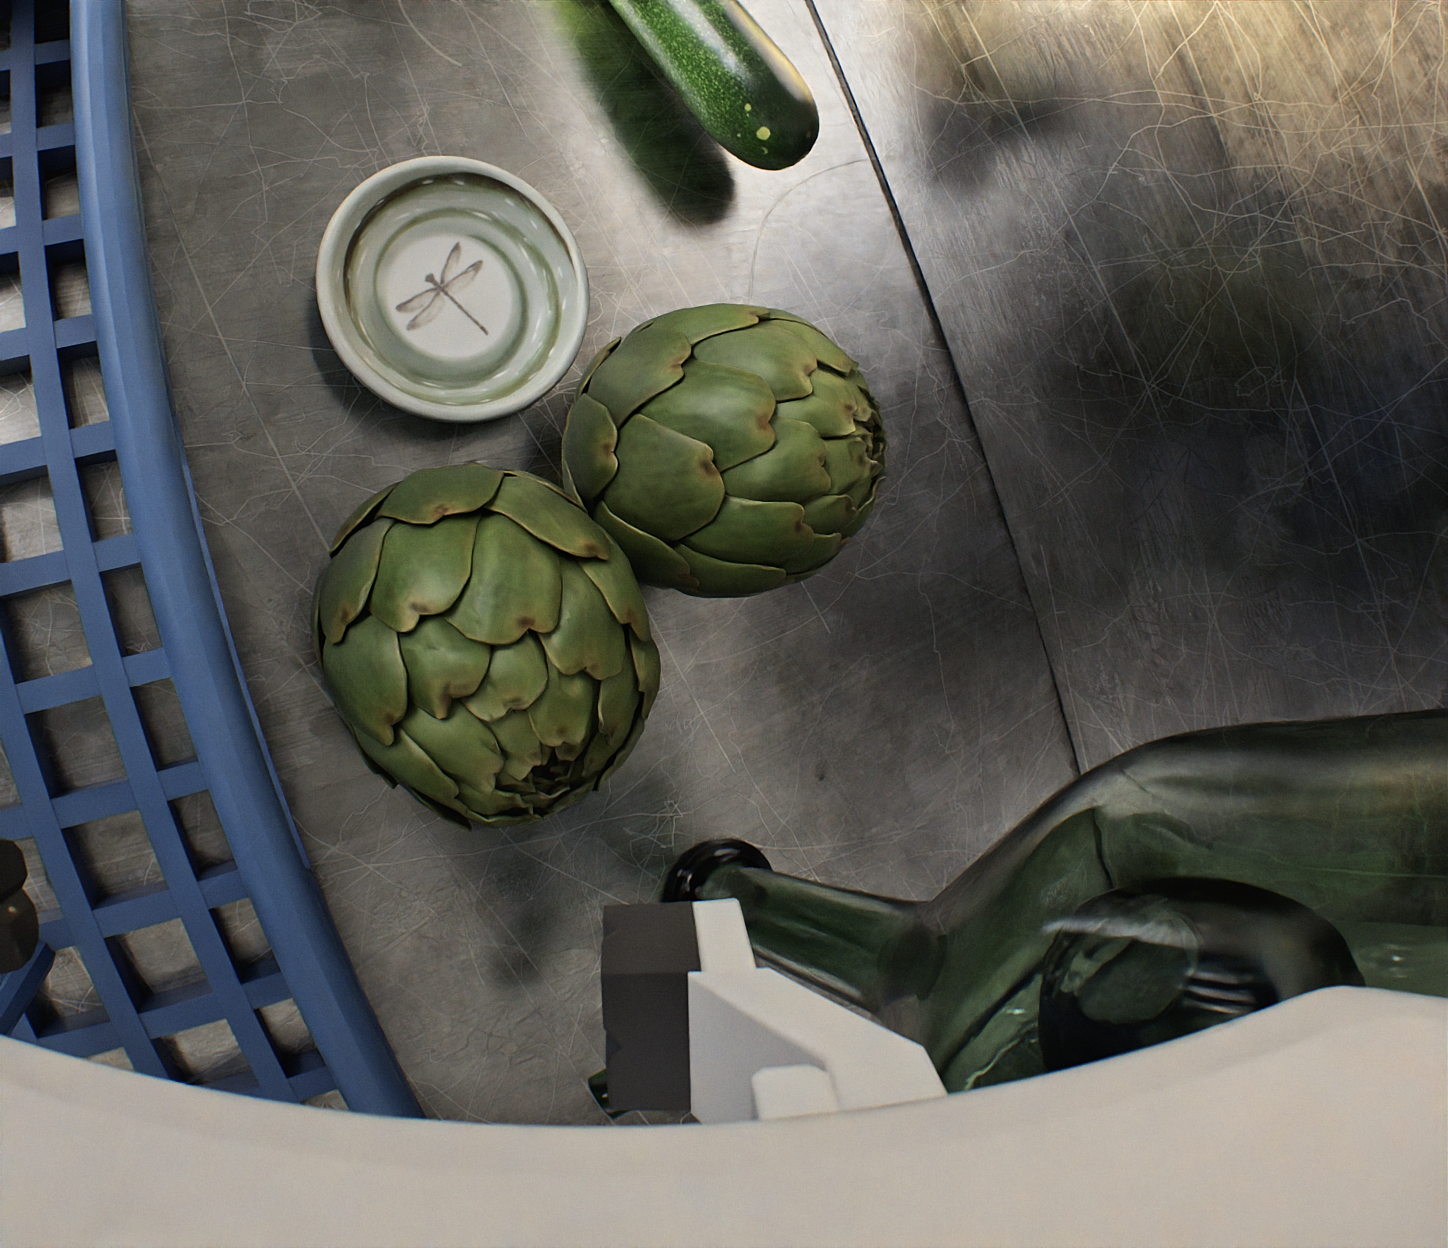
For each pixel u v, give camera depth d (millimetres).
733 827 313
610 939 78
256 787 165
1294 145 266
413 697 196
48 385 233
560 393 332
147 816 213
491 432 315
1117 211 335
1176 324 322
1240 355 301
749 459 249
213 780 161
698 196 386
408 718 196
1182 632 340
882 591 374
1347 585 273
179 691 165
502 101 354
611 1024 71
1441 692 242
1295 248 274
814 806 331
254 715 238
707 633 332
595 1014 268
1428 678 246
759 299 386
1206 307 310
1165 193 315
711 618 334
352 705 200
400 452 298
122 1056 193
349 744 262
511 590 204
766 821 320
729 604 339
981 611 397
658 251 369
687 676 323
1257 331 293
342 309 286
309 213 304
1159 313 328
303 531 275
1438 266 230
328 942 162
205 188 288
